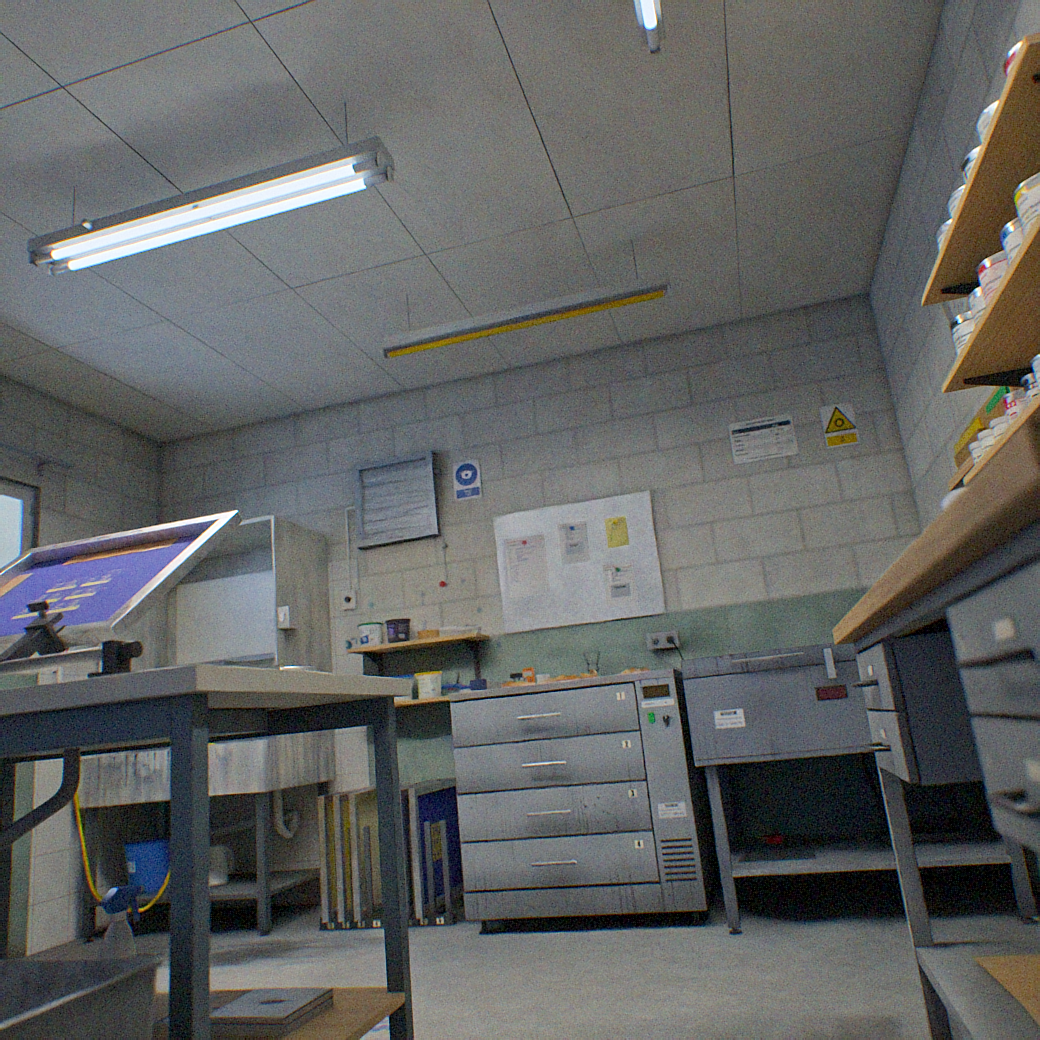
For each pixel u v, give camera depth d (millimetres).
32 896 3637
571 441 4246
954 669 1487
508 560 4190
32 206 2792
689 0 2244
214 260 3198
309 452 4664
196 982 1177
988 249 1879
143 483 4763
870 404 3875
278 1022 1579
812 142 2866
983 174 1599
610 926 3067
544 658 4050
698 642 3866
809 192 3148
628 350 4264
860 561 3744
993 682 838
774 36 2393
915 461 3601
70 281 3239
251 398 4470
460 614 4217
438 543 4332
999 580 823
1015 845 2624
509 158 2792
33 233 2933
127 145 2562
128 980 1005
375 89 2439
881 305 3762
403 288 3532
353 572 4426
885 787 1870
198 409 4542
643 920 3107
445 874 3397
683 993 2258
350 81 2401
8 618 1752
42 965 1114
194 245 3092
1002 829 897
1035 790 760
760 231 3375
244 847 4270
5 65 2232
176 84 2351
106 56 2235
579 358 4330
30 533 3988
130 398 4320
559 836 3107
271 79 2367
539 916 3056
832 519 3815
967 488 687
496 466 4332
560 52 2374
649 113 2650
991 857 2635
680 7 2263
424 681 3999
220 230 3020
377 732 1912
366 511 4459
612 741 3115
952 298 2099
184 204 2499
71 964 1101
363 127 2585
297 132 2580
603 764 3106
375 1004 1708
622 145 2786
